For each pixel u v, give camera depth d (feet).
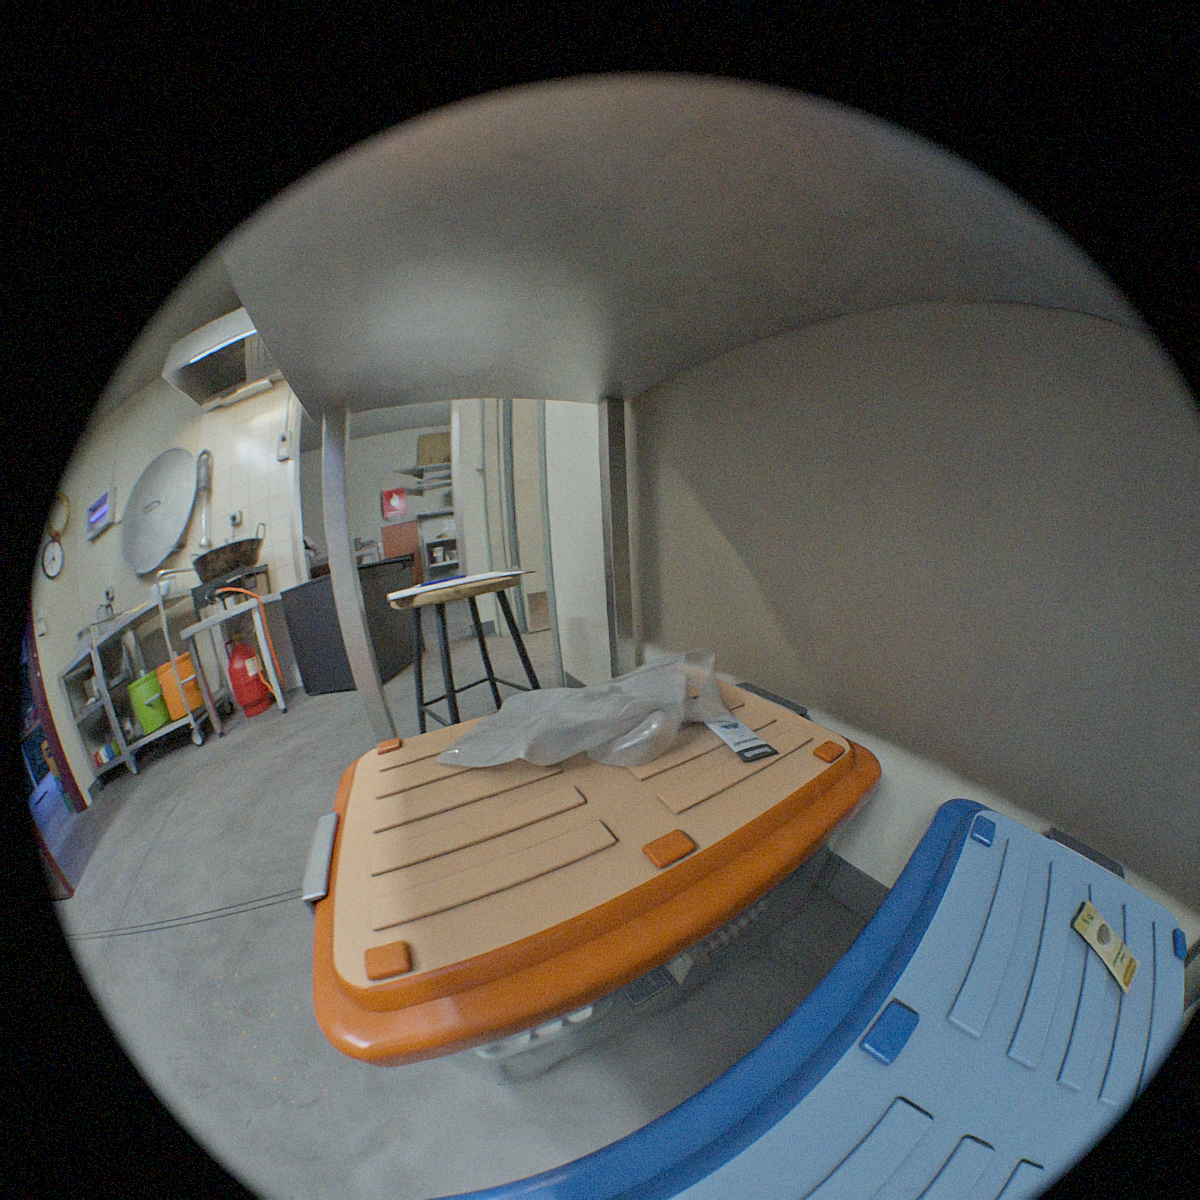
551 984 0.523
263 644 3.446
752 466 1.387
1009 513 0.618
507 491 5.850
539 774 1.029
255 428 2.567
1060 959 0.259
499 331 0.834
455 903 0.607
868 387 0.813
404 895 0.601
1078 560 0.462
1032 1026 0.186
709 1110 0.303
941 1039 0.276
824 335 0.814
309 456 8.503
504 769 1.074
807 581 1.373
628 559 2.225
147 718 1.956
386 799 0.909
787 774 1.009
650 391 1.703
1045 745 0.682
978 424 0.569
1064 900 0.367
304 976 0.937
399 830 0.797
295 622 4.002
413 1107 0.581
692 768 1.064
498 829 0.816
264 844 1.666
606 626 2.983
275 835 1.786
